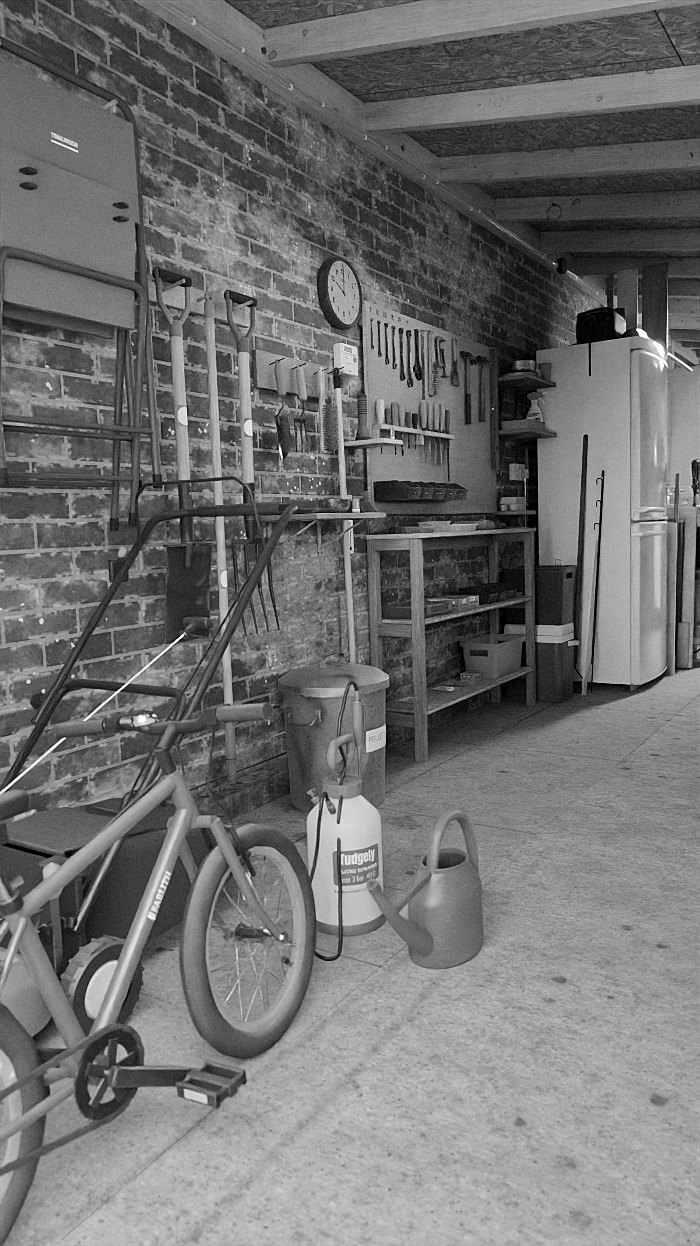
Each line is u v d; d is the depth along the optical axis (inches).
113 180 82.66
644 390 176.71
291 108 117.36
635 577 179.34
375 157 135.53
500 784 122.04
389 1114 54.27
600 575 183.22
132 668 96.12
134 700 96.52
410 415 140.87
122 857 69.73
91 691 91.44
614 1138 51.48
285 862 65.91
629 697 178.30
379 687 111.50
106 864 66.39
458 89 120.47
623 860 93.29
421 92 123.03
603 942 75.37
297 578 121.46
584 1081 56.80
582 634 186.68
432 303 152.60
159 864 54.83
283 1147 51.69
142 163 95.44
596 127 127.90
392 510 139.82
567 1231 44.86
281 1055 60.76
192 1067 51.56
